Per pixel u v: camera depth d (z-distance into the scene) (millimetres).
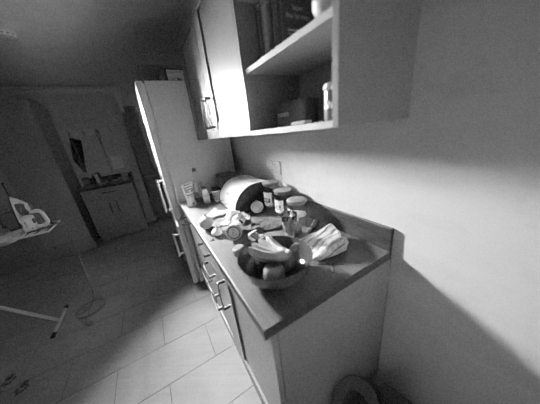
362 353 916
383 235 810
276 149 1330
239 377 1266
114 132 3359
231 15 773
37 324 1860
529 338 544
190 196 1613
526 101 446
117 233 3442
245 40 793
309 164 1098
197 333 1586
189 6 1102
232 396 1179
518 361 577
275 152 1349
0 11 1320
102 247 3181
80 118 3127
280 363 625
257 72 816
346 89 486
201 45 1106
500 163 504
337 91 476
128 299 2028
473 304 632
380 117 574
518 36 433
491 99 489
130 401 1214
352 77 486
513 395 607
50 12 1386
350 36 453
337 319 730
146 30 1747
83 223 2984
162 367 1376
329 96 632
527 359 559
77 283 2376
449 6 506
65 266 2769
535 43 418
